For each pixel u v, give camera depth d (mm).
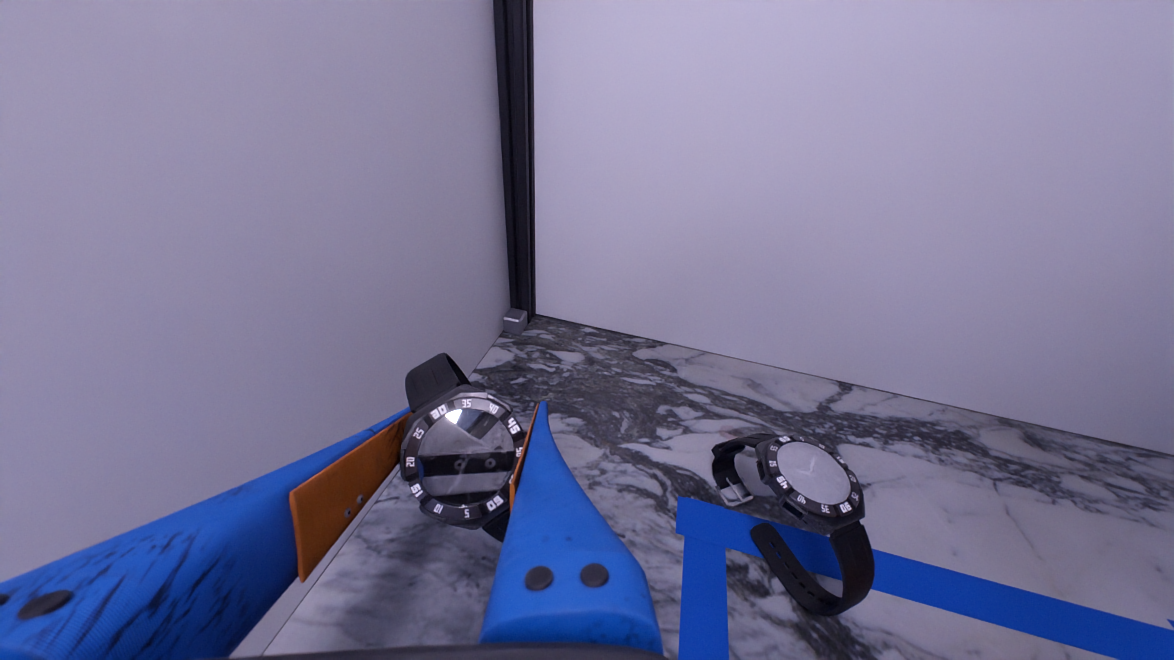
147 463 116
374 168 176
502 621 53
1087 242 252
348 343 184
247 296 134
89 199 93
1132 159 224
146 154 101
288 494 91
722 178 283
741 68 243
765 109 253
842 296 312
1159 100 208
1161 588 234
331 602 192
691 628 196
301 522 92
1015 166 238
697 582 213
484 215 288
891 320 314
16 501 92
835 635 199
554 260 359
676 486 259
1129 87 208
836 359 347
